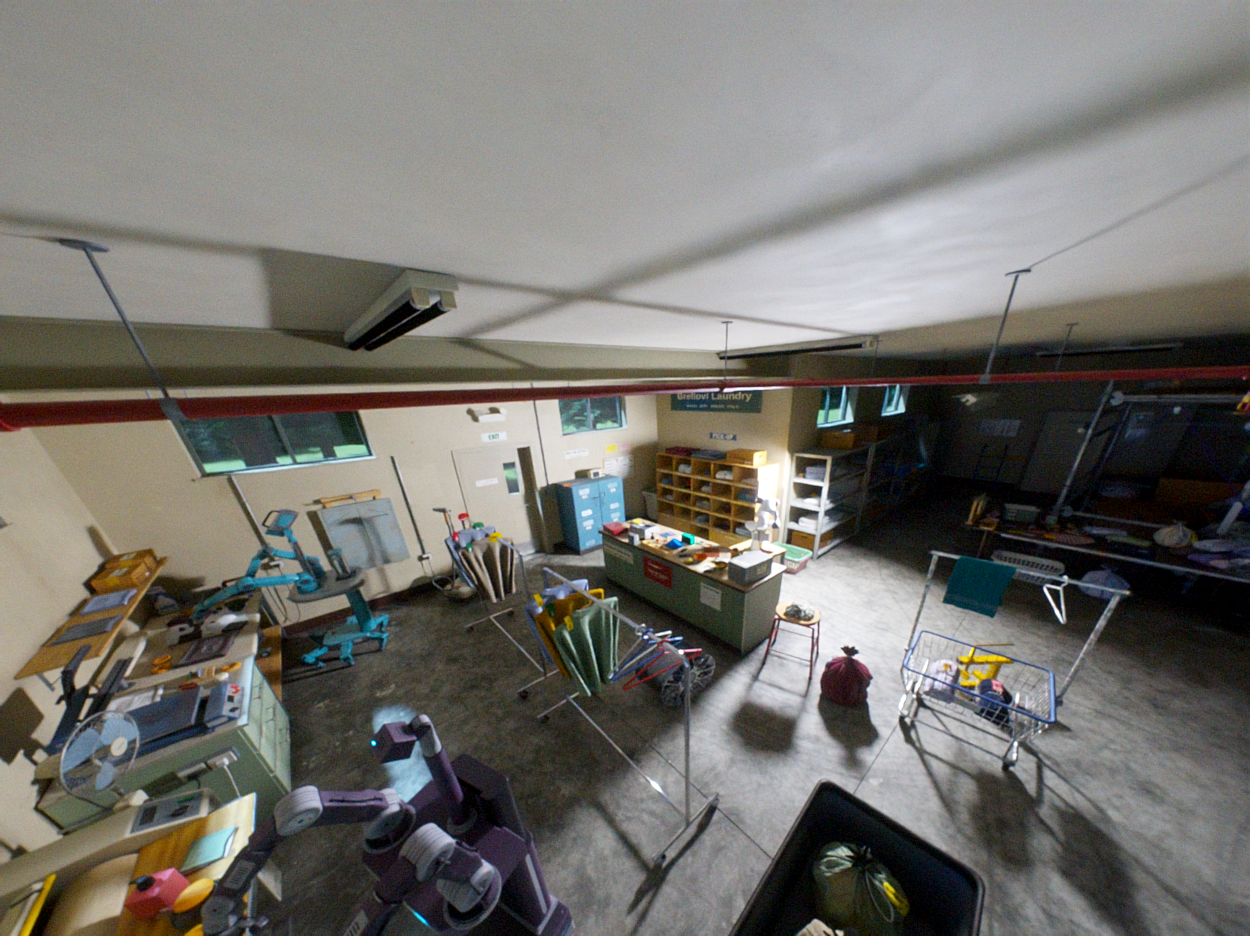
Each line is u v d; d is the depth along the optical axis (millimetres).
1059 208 703
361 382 1927
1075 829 1974
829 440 4947
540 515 5307
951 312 1817
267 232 690
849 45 344
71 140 433
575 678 2107
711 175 551
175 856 1362
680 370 3300
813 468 4700
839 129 460
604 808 2148
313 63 344
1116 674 2970
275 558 3543
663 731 2614
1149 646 3258
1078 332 2954
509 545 2657
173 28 307
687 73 369
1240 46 360
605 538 4326
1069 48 356
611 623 2212
